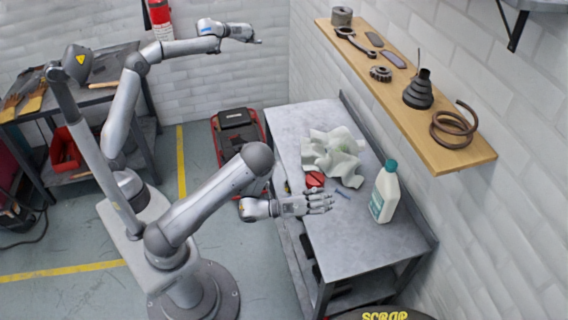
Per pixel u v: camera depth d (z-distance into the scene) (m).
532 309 0.652
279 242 2.012
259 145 0.861
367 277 1.368
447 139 0.768
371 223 1.124
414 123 0.808
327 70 1.846
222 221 2.112
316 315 1.228
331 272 0.994
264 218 1.086
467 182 0.877
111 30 2.053
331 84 1.831
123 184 1.115
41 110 1.587
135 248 1.066
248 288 1.793
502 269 0.762
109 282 1.758
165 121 2.747
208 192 0.855
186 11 2.142
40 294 1.638
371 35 1.155
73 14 1.867
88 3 1.858
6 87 2.014
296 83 2.587
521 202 0.679
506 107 0.683
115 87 1.720
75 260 1.837
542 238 0.619
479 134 0.785
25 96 1.701
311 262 1.421
